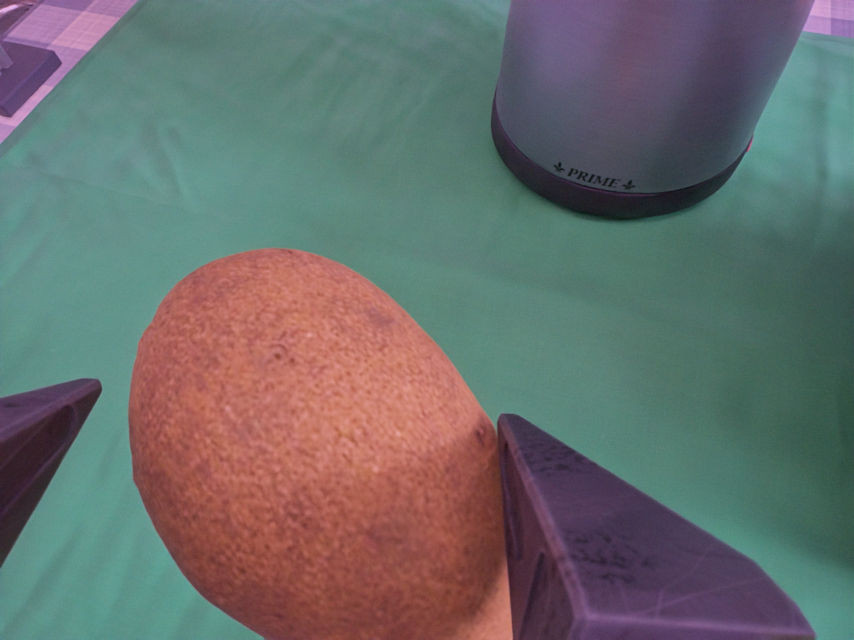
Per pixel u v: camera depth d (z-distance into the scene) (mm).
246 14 441
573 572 68
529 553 86
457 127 368
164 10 449
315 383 104
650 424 266
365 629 100
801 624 64
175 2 453
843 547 236
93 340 303
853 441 257
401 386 109
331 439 101
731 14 232
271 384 104
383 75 397
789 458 255
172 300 122
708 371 277
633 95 259
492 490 111
